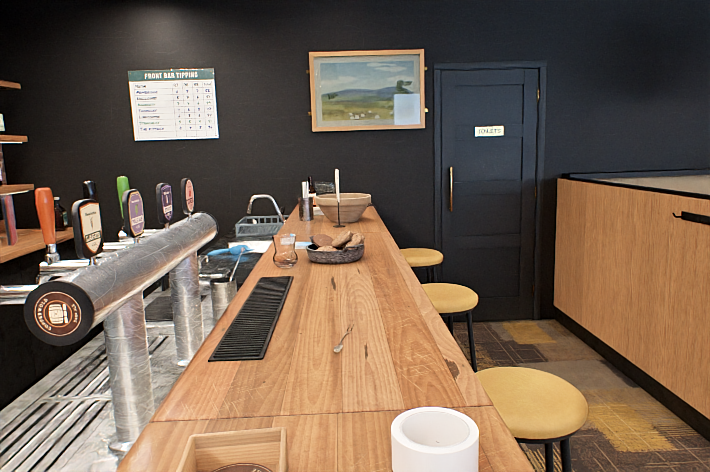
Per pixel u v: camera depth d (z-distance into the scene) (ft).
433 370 2.860
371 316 3.797
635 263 9.994
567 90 13.056
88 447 3.400
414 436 2.102
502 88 13.041
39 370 10.631
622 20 12.824
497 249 13.725
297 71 12.740
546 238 13.670
